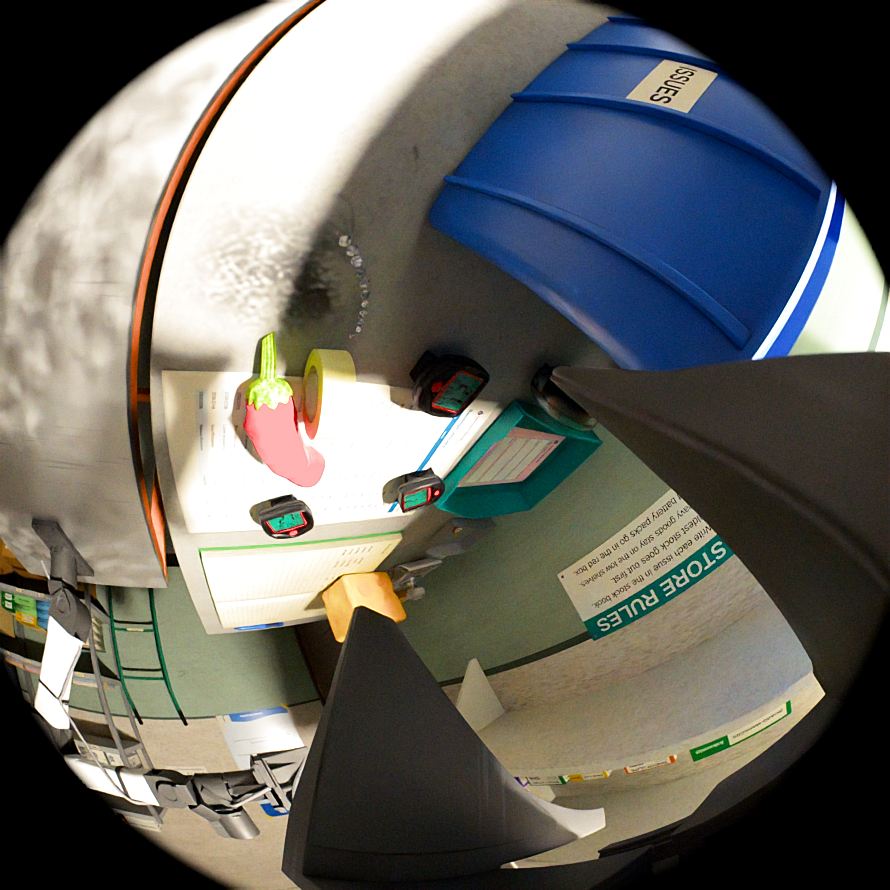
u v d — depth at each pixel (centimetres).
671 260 5.6
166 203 11.2
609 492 46.3
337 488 31.8
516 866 31.8
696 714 15.6
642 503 41.8
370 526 42.2
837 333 12.2
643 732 19.7
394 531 46.9
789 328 13.0
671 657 33.0
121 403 18.4
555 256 8.4
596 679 42.4
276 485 27.2
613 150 5.8
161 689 93.1
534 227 8.9
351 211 12.6
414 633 81.8
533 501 52.1
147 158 5.8
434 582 76.5
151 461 103.5
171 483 20.3
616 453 45.7
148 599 126.8
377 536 45.3
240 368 16.9
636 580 40.7
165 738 69.4
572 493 51.5
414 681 6.7
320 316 17.1
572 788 36.8
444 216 12.8
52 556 18.2
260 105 5.4
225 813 11.6
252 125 6.2
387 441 29.5
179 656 117.9
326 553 40.7
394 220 14.0
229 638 149.7
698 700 17.7
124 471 23.3
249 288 13.4
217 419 18.7
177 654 117.8
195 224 8.9
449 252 17.0
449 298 19.9
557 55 5.1
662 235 5.6
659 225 5.5
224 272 11.9
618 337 7.3
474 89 7.8
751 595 25.0
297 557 38.1
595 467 48.5
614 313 7.2
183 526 24.9
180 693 100.6
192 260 10.3
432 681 7.0
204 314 13.0
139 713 68.9
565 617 49.7
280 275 13.8
